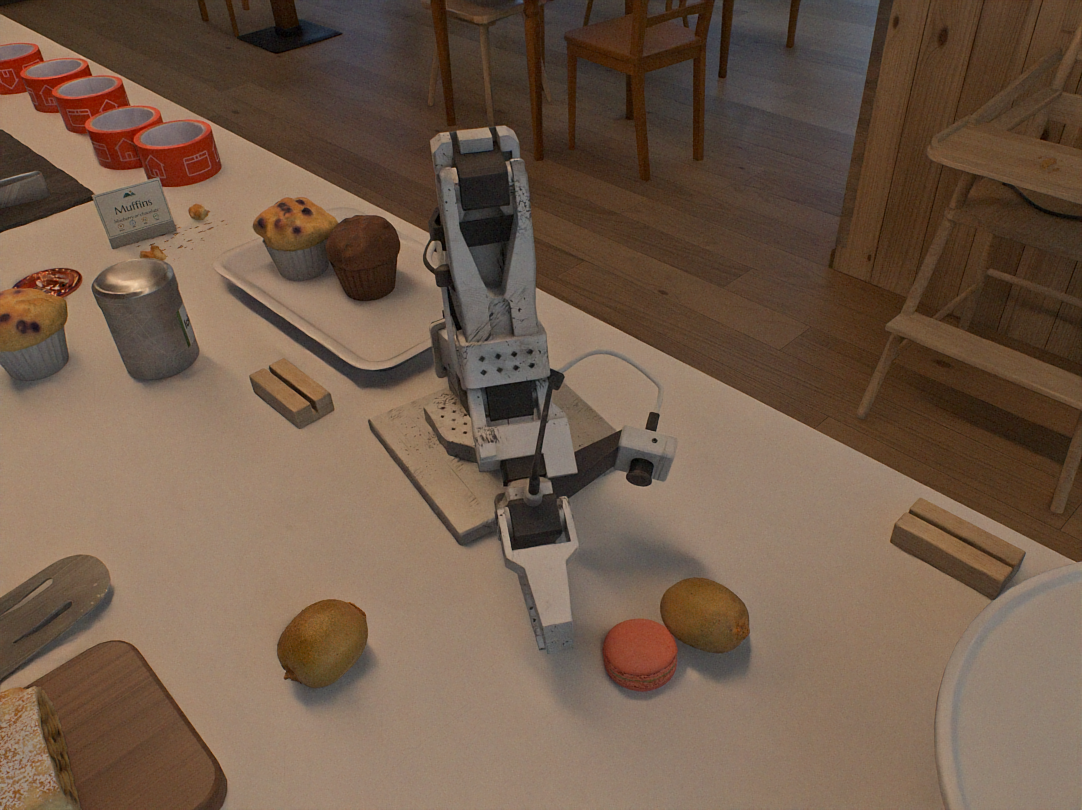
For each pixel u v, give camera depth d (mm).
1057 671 457
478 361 556
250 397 801
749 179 3434
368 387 805
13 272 993
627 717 542
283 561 650
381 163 3691
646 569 630
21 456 752
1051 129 2249
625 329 2695
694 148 3564
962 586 607
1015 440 2247
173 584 638
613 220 3228
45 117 1351
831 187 3352
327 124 4038
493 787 512
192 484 717
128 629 609
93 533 680
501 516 536
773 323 2686
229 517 687
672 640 556
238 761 531
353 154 3772
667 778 511
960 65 2334
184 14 5479
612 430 726
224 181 1152
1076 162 1729
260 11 5465
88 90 1336
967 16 2267
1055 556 623
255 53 4852
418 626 600
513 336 559
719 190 3374
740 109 3968
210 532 675
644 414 760
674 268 2954
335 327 875
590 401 776
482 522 653
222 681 574
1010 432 2271
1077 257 1828
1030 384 1933
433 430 732
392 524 673
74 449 756
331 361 838
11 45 1468
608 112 4008
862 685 552
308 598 623
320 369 829
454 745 533
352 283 892
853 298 2771
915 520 627
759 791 503
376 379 814
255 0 5657
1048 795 409
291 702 560
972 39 2284
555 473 560
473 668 573
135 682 555
